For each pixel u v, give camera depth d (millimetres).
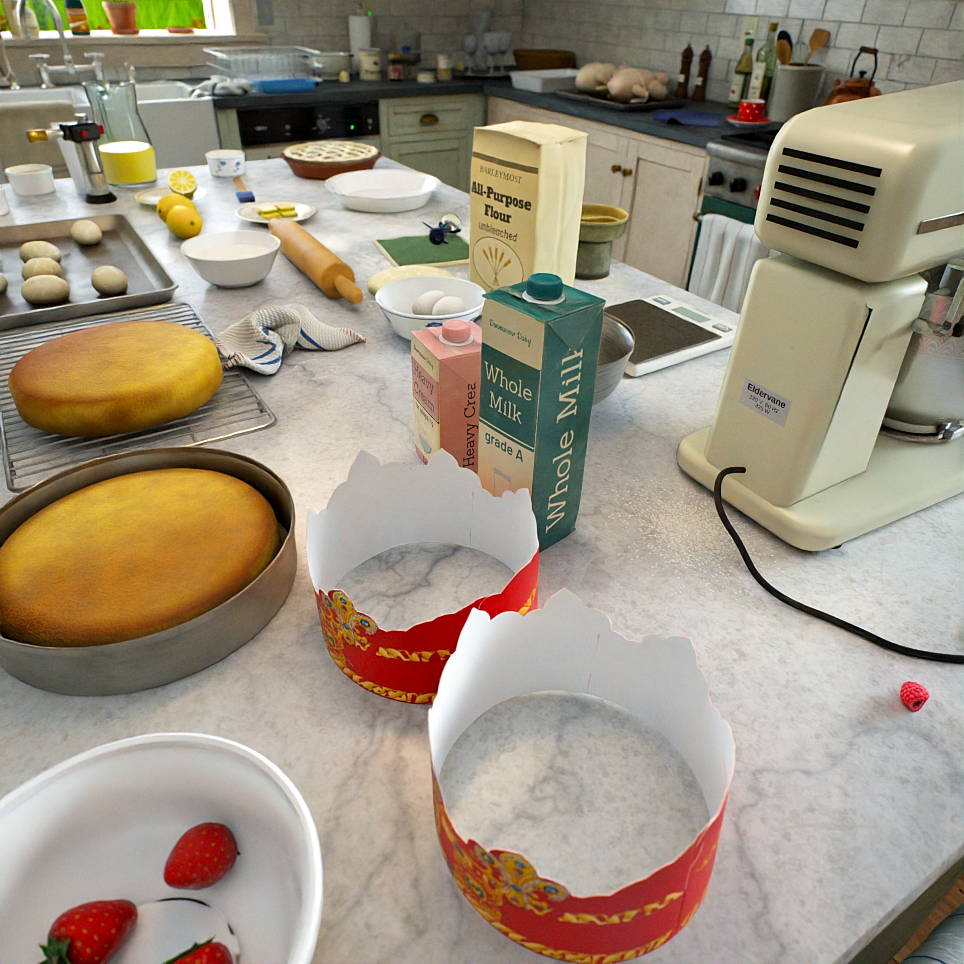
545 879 331
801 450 609
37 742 473
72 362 781
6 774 454
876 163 489
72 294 1102
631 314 1031
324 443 777
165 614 508
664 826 436
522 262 1009
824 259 545
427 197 1542
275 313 928
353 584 601
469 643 438
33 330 956
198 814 399
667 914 365
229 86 2796
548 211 970
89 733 479
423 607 581
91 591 521
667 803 448
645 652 469
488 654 463
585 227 1140
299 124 2971
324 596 484
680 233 2567
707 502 706
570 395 559
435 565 622
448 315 923
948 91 580
